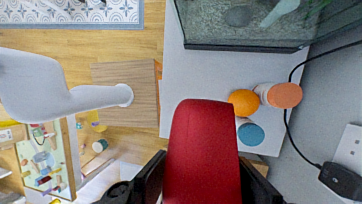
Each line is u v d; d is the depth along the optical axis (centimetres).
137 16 104.7
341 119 18.9
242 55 27.1
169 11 28.3
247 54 26.9
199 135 7.1
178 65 30.3
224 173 6.0
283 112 27.7
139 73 47.2
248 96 22.0
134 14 104.8
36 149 88.8
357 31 18.1
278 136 28.9
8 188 196.5
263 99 22.4
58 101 24.0
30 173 95.9
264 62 26.6
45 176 92.4
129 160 136.8
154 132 123.7
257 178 5.4
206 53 28.5
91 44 118.2
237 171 6.0
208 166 6.3
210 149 6.6
